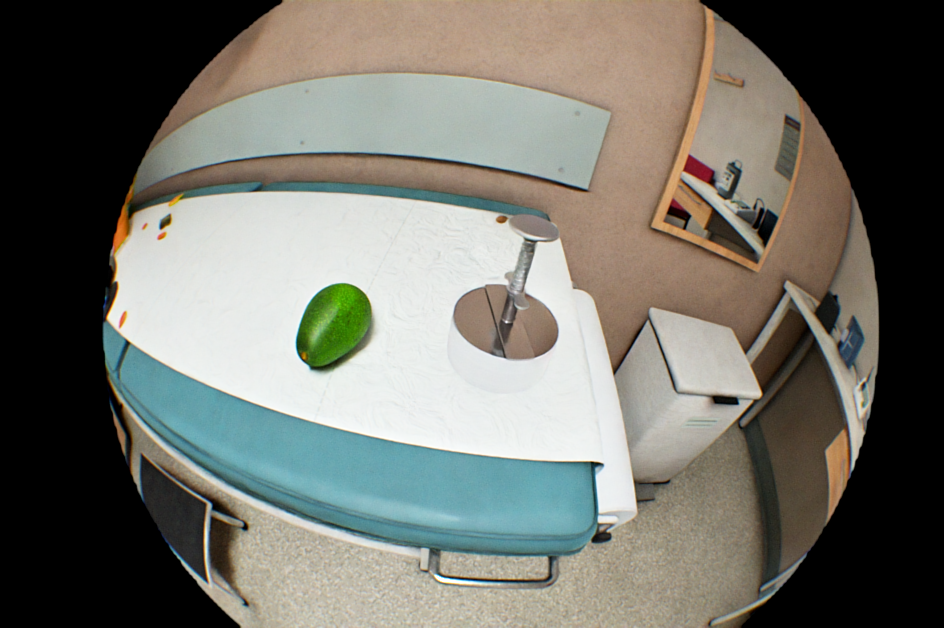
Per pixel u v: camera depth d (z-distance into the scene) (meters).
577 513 0.272
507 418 0.334
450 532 0.248
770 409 1.134
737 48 0.330
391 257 0.489
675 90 0.519
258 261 0.431
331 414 0.296
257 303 0.372
